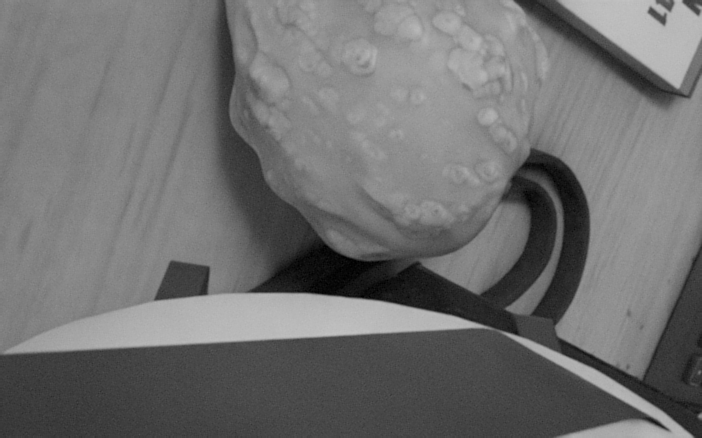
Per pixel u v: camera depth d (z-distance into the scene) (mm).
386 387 57
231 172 245
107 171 226
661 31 307
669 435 74
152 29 222
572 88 308
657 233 356
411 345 66
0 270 218
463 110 186
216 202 245
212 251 248
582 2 283
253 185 250
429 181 188
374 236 200
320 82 189
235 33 203
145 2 219
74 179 221
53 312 228
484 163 192
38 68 209
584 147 319
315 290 267
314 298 77
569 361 78
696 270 372
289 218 259
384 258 208
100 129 222
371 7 186
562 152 314
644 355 374
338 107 188
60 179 220
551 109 305
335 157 192
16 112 209
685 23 313
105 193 227
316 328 71
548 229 308
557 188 317
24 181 215
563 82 305
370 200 193
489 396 61
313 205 201
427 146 186
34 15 206
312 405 51
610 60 314
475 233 204
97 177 225
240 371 52
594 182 327
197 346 53
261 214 254
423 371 61
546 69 207
